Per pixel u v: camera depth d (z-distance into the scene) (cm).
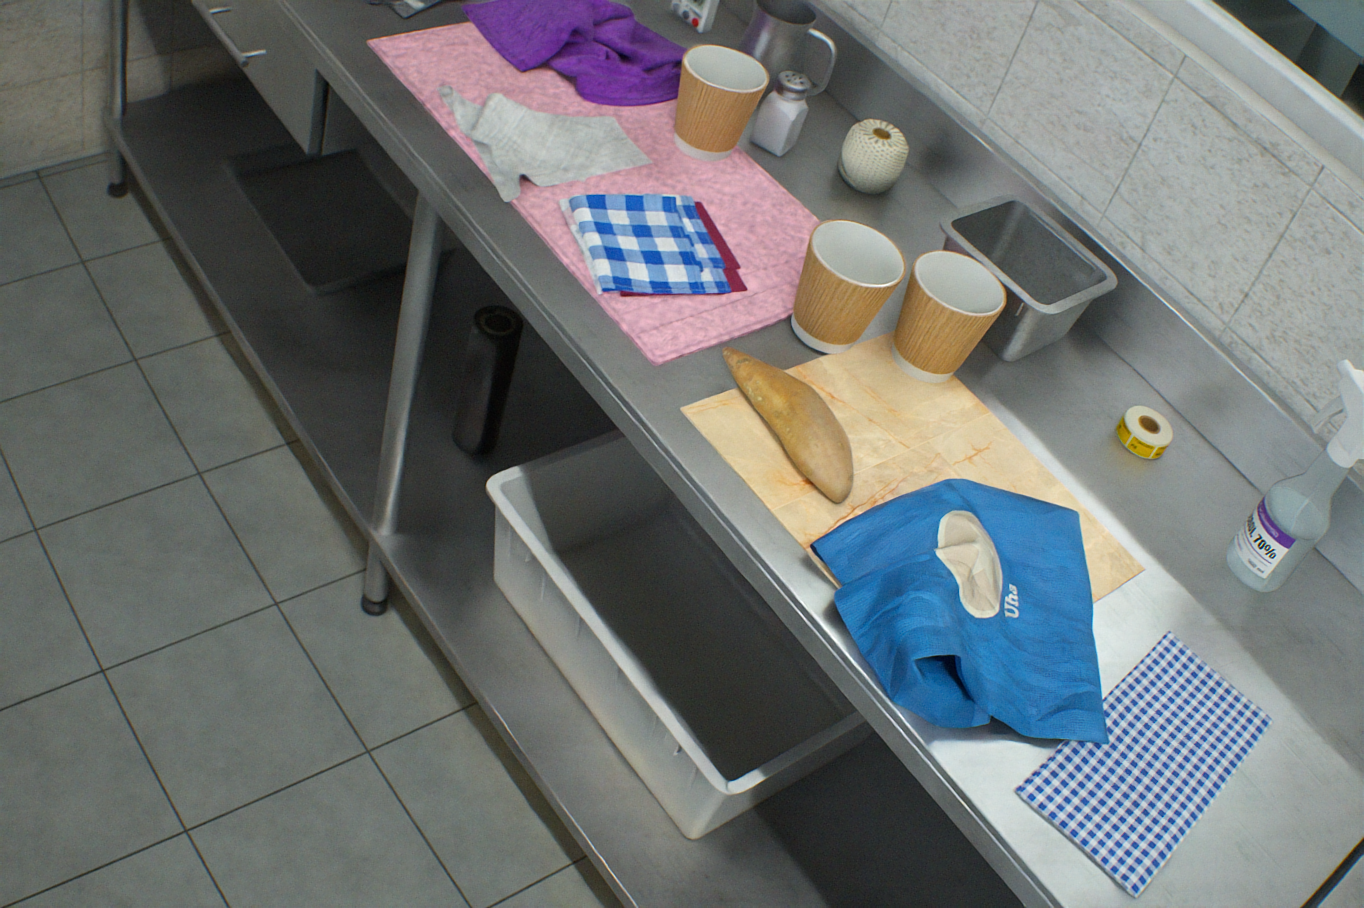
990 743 115.0
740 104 156.9
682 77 158.1
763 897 177.0
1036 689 120.1
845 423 138.0
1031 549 129.8
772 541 124.9
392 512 199.3
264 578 215.6
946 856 188.0
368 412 218.5
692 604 207.9
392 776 197.7
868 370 144.6
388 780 197.1
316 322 229.4
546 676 192.9
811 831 185.9
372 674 208.8
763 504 127.8
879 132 166.7
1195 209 146.3
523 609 196.0
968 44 164.1
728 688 198.8
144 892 174.3
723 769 189.0
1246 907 108.9
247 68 185.3
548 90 166.2
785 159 169.2
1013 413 146.3
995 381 149.3
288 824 187.8
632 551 212.1
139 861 177.2
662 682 196.7
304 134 175.9
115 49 243.4
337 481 207.3
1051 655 122.8
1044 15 153.8
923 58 170.5
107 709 191.8
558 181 153.4
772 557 123.6
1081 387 152.7
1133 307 155.0
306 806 190.5
